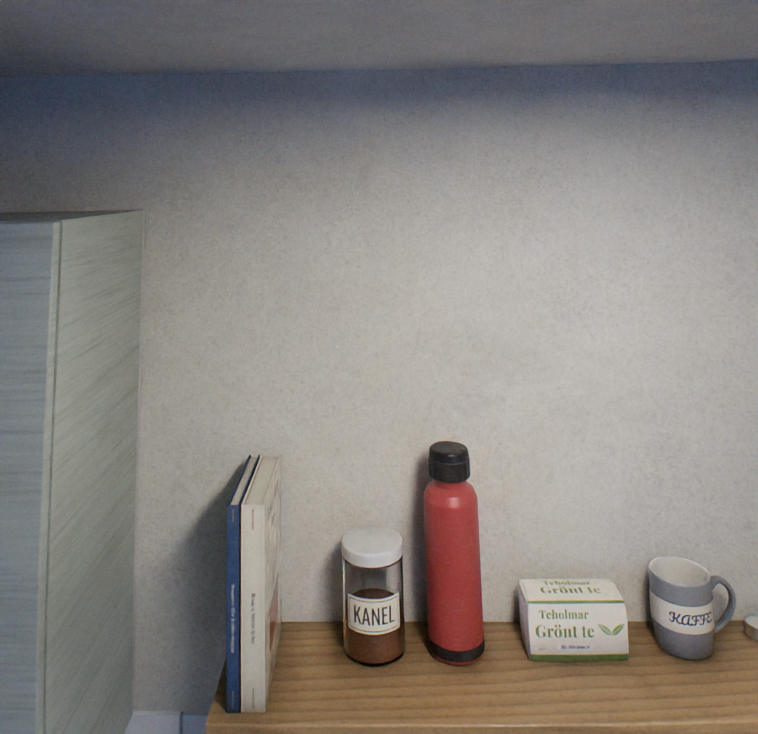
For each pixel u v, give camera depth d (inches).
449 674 37.11
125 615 40.41
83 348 35.28
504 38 36.79
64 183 45.74
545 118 45.54
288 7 29.44
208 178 45.55
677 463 42.60
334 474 42.97
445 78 46.05
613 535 42.15
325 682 36.64
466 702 35.07
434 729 33.58
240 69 45.18
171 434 43.51
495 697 35.38
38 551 30.57
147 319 44.46
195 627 42.03
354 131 45.73
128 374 41.65
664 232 44.41
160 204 45.41
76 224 34.69
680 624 37.98
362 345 43.93
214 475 43.13
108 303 38.69
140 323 43.99
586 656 37.98
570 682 36.36
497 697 35.38
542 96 45.74
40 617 30.38
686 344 43.49
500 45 38.68
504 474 42.74
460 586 38.22
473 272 44.36
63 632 32.41
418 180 45.21
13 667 29.96
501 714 34.22
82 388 35.09
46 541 31.13
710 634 38.05
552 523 42.32
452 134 45.55
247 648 34.97
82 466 34.94
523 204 44.84
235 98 46.22
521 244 44.52
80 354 34.91
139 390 43.60
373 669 37.58
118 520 39.65
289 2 28.62
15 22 31.39
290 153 45.64
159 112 46.21
